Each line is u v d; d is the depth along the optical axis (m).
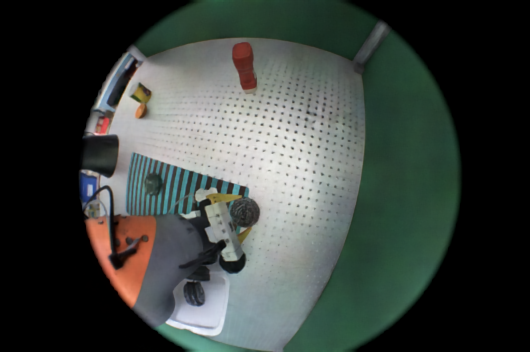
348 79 0.394
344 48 0.349
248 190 0.379
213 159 0.385
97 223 0.055
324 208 0.379
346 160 0.383
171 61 0.404
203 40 0.402
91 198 0.087
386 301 0.125
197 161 0.385
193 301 0.216
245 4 0.219
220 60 0.399
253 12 0.261
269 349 0.349
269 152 0.385
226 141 0.386
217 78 0.395
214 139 0.387
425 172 0.143
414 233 0.141
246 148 0.385
